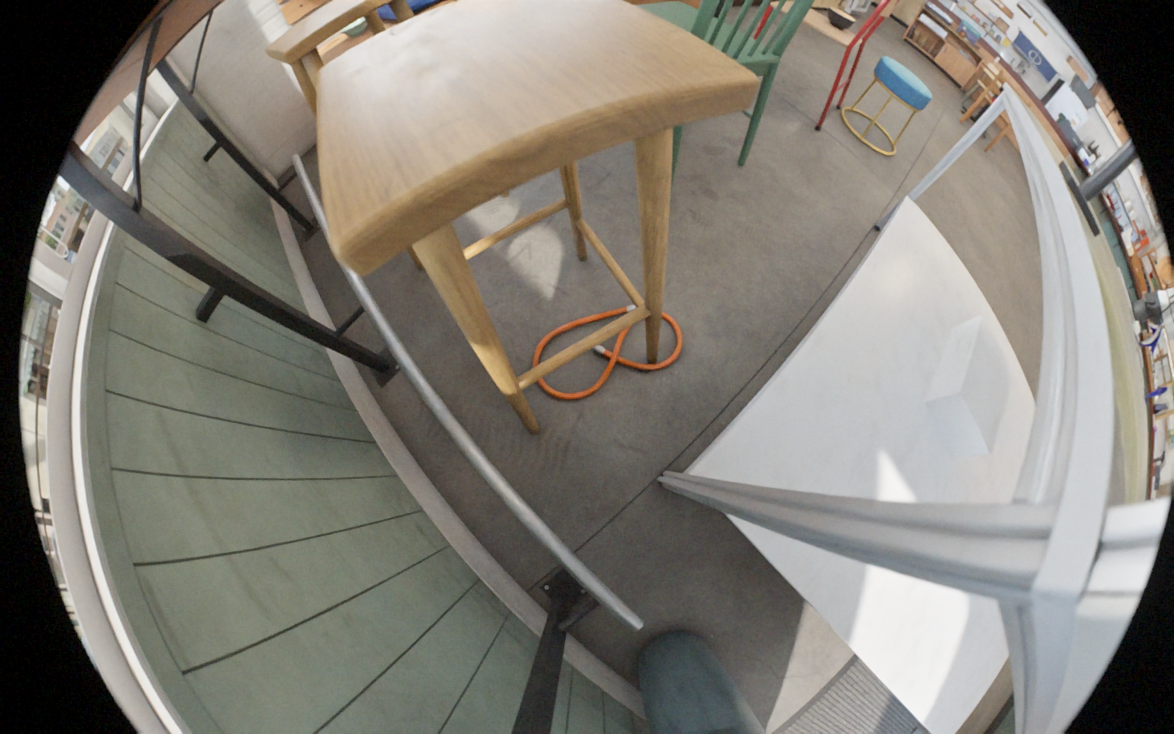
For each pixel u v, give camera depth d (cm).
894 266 72.9
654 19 18.6
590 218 98.1
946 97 158.2
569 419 85.7
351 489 49.5
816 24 73.9
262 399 40.0
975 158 132.1
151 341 18.7
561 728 38.9
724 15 42.1
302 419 48.4
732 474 61.3
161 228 16.9
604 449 84.3
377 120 15.5
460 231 96.9
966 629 49.6
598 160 103.6
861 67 141.1
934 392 62.4
